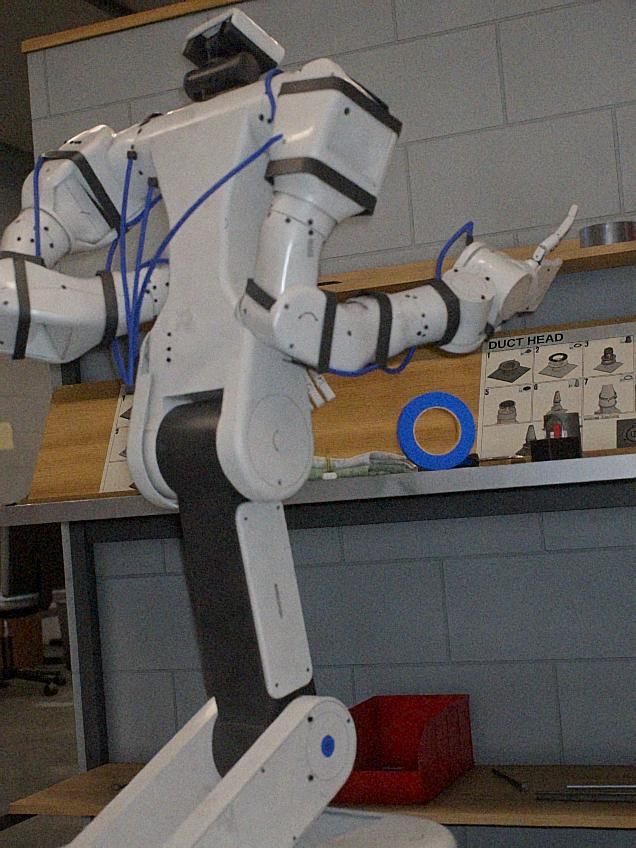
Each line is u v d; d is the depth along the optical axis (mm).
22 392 8415
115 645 3145
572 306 2735
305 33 2972
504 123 2794
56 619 8530
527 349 2697
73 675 3189
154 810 1748
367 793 2512
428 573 2848
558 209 2748
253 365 1727
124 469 2953
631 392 2558
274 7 3002
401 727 2835
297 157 1651
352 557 2916
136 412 1832
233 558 1770
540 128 2764
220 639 1811
